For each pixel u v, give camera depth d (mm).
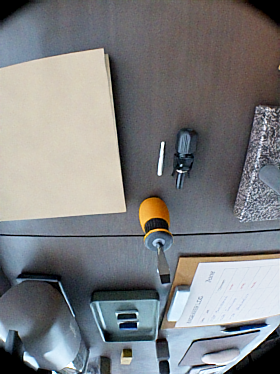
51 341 201
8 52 137
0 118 151
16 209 195
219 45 142
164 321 339
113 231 230
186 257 253
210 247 249
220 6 127
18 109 149
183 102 163
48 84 141
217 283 283
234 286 290
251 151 176
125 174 194
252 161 175
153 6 128
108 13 129
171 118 169
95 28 134
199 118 170
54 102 148
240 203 200
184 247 247
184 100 162
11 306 207
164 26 135
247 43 140
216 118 170
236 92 160
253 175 176
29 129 157
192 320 340
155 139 178
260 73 152
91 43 139
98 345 400
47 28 131
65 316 231
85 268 261
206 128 175
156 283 283
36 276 259
